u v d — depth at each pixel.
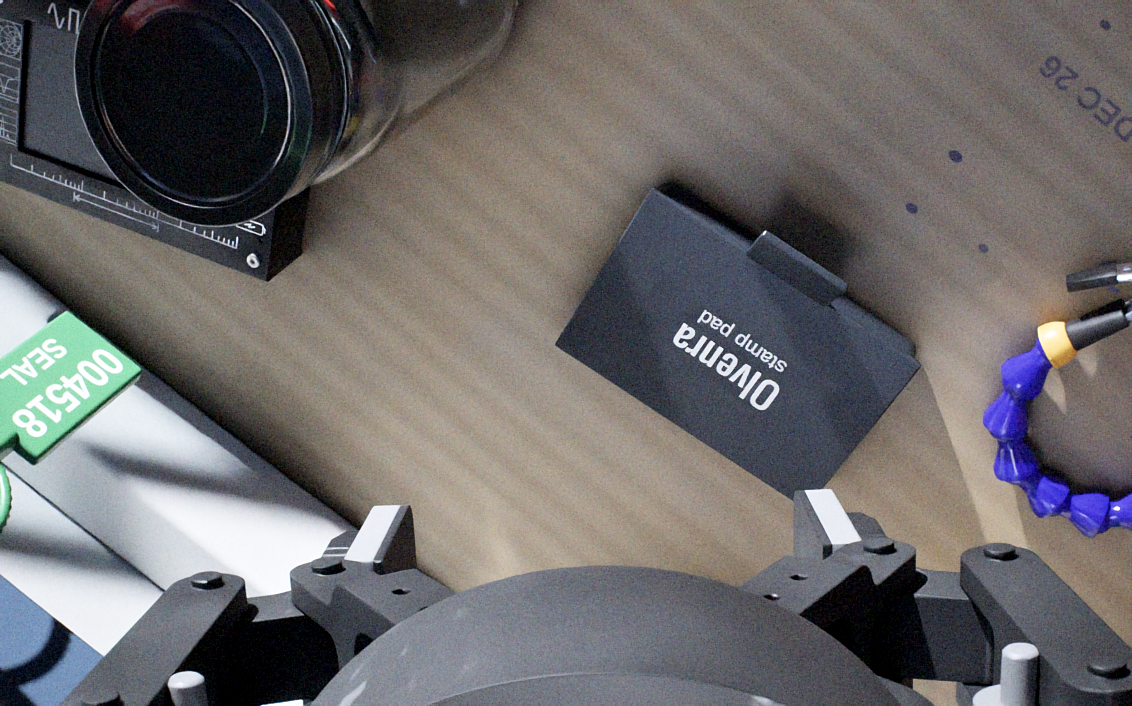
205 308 0.571
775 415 0.492
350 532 0.261
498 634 0.125
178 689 0.178
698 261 0.475
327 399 0.572
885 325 0.479
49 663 0.278
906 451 0.501
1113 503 0.476
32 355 0.307
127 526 0.553
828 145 0.461
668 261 0.478
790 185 0.471
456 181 0.510
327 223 0.535
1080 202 0.442
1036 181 0.444
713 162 0.476
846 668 0.133
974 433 0.490
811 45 0.448
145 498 0.544
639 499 0.546
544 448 0.549
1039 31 0.423
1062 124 0.433
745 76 0.460
